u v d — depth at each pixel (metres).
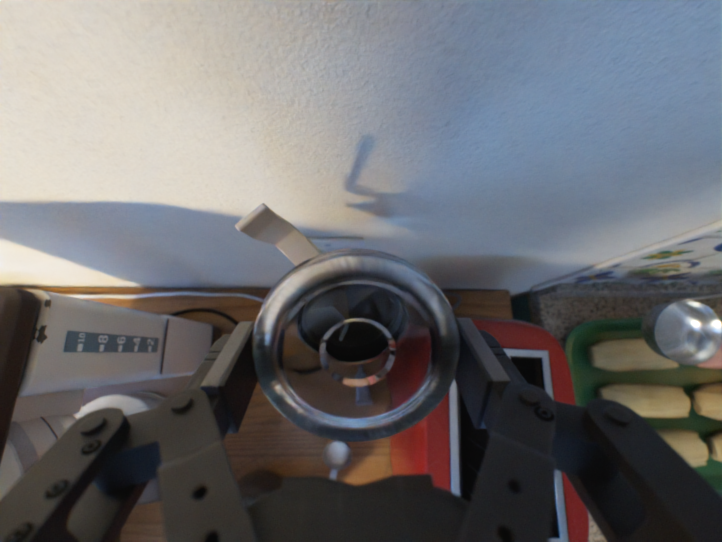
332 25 0.106
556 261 0.377
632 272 0.413
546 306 0.517
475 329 0.111
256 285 0.513
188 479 0.058
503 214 0.249
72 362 0.223
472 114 0.145
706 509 0.056
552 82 0.128
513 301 0.602
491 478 0.057
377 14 0.102
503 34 0.109
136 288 0.518
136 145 0.167
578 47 0.113
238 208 0.240
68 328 0.221
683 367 0.493
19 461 0.200
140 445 0.075
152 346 0.315
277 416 0.470
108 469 0.074
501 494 0.055
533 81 0.127
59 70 0.123
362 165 0.185
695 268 0.393
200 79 0.127
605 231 0.284
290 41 0.111
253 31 0.108
